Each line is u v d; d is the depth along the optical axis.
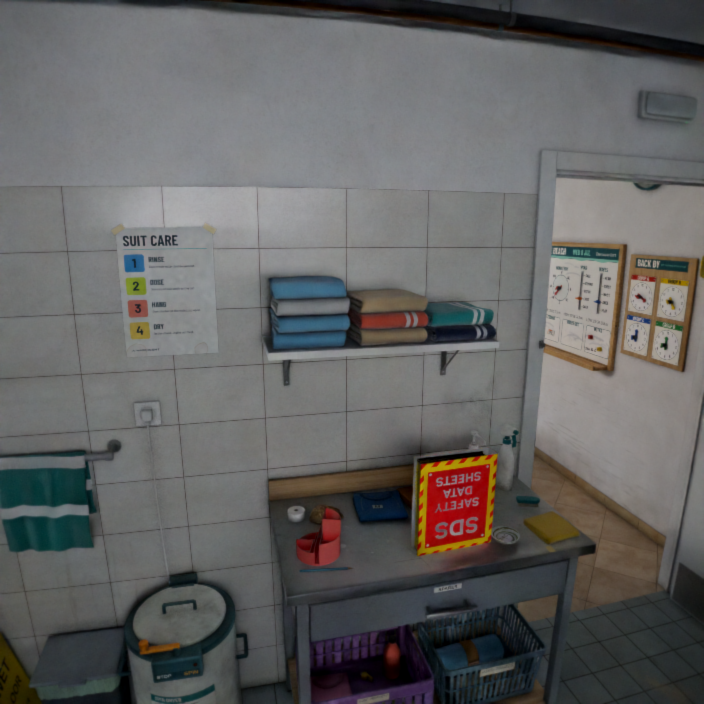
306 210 1.726
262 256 1.725
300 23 1.592
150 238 1.627
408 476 2.019
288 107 1.640
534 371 2.062
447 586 1.561
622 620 2.449
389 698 1.673
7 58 1.421
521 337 2.029
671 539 2.618
